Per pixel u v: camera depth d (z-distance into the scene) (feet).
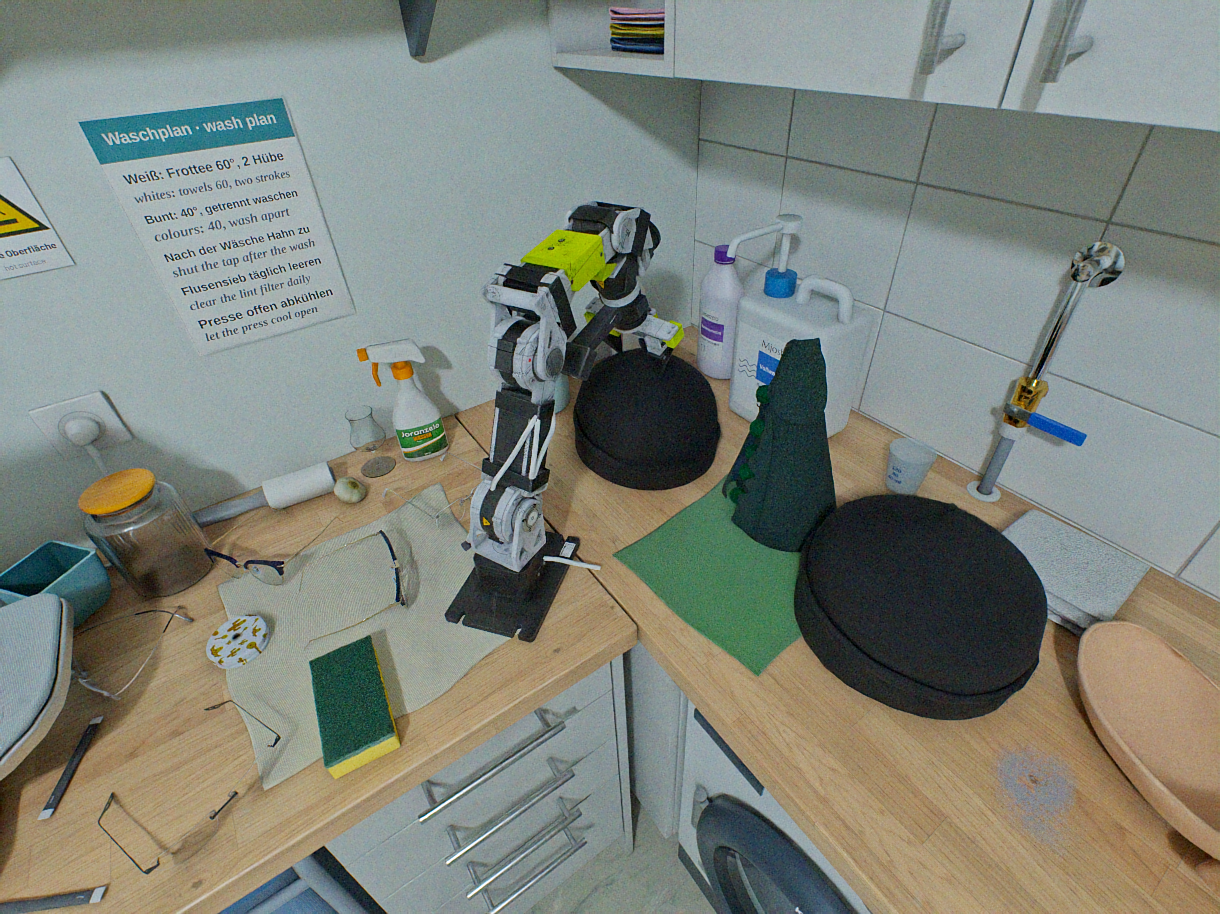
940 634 1.921
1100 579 2.402
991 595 1.935
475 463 3.410
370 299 3.185
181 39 2.281
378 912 3.446
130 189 2.399
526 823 3.108
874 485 3.119
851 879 1.815
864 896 1.788
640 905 4.150
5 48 2.040
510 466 2.366
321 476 3.148
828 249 3.392
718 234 4.077
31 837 1.928
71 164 2.276
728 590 2.608
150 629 2.575
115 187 2.370
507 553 2.500
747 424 3.602
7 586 2.490
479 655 2.399
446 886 2.939
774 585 2.619
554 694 2.370
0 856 1.886
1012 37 1.454
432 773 2.150
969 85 1.569
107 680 2.382
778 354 3.150
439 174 3.074
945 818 1.866
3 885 1.821
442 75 2.857
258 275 2.813
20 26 2.035
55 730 2.221
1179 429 2.354
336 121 2.703
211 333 2.819
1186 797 1.851
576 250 2.227
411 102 2.838
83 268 2.446
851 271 3.322
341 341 3.206
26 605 2.180
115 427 2.762
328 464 3.460
